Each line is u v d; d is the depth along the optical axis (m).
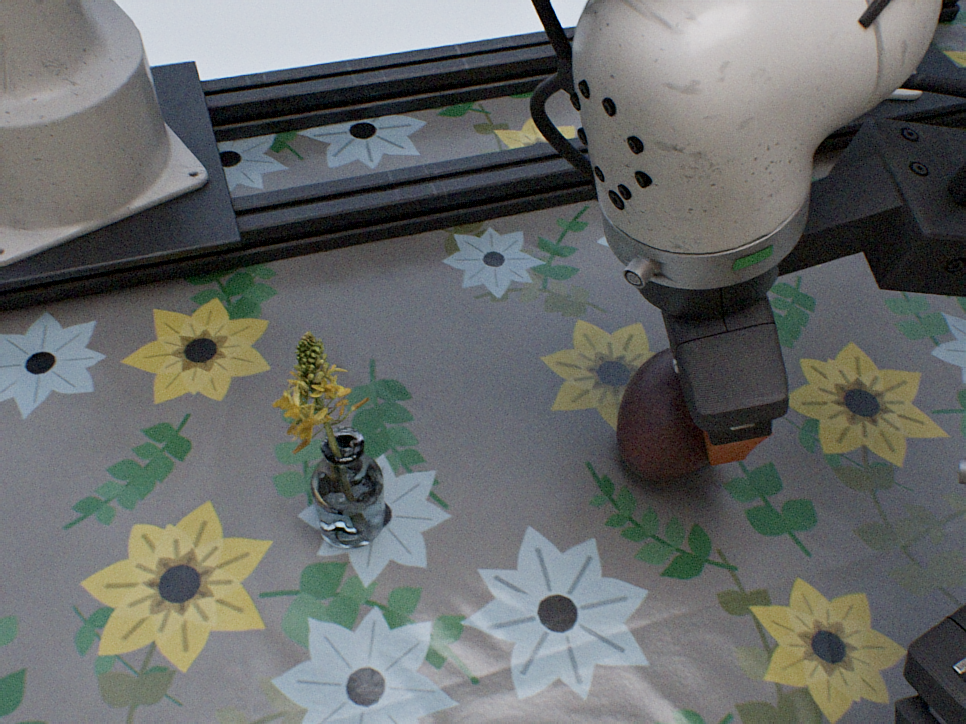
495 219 0.610
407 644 0.432
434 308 0.560
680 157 0.295
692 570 0.461
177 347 0.533
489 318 0.557
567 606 0.447
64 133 0.486
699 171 0.298
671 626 0.443
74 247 0.527
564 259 0.590
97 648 0.424
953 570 0.468
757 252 0.338
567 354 0.543
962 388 0.540
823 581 0.461
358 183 0.580
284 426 0.503
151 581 0.445
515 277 0.579
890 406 0.530
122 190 0.531
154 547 0.456
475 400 0.519
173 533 0.461
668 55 0.279
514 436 0.506
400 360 0.534
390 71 0.653
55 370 0.519
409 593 0.447
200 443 0.494
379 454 0.495
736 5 0.277
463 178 0.587
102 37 0.515
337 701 0.414
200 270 0.564
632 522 0.476
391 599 0.445
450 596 0.447
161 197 0.549
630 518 0.478
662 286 0.372
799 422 0.520
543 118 0.383
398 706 0.414
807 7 0.283
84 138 0.495
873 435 0.517
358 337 0.543
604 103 0.299
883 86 0.311
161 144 0.553
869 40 0.295
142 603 0.438
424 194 0.577
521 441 0.504
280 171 0.629
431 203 0.582
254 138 0.649
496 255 0.590
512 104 0.686
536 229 0.606
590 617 0.444
